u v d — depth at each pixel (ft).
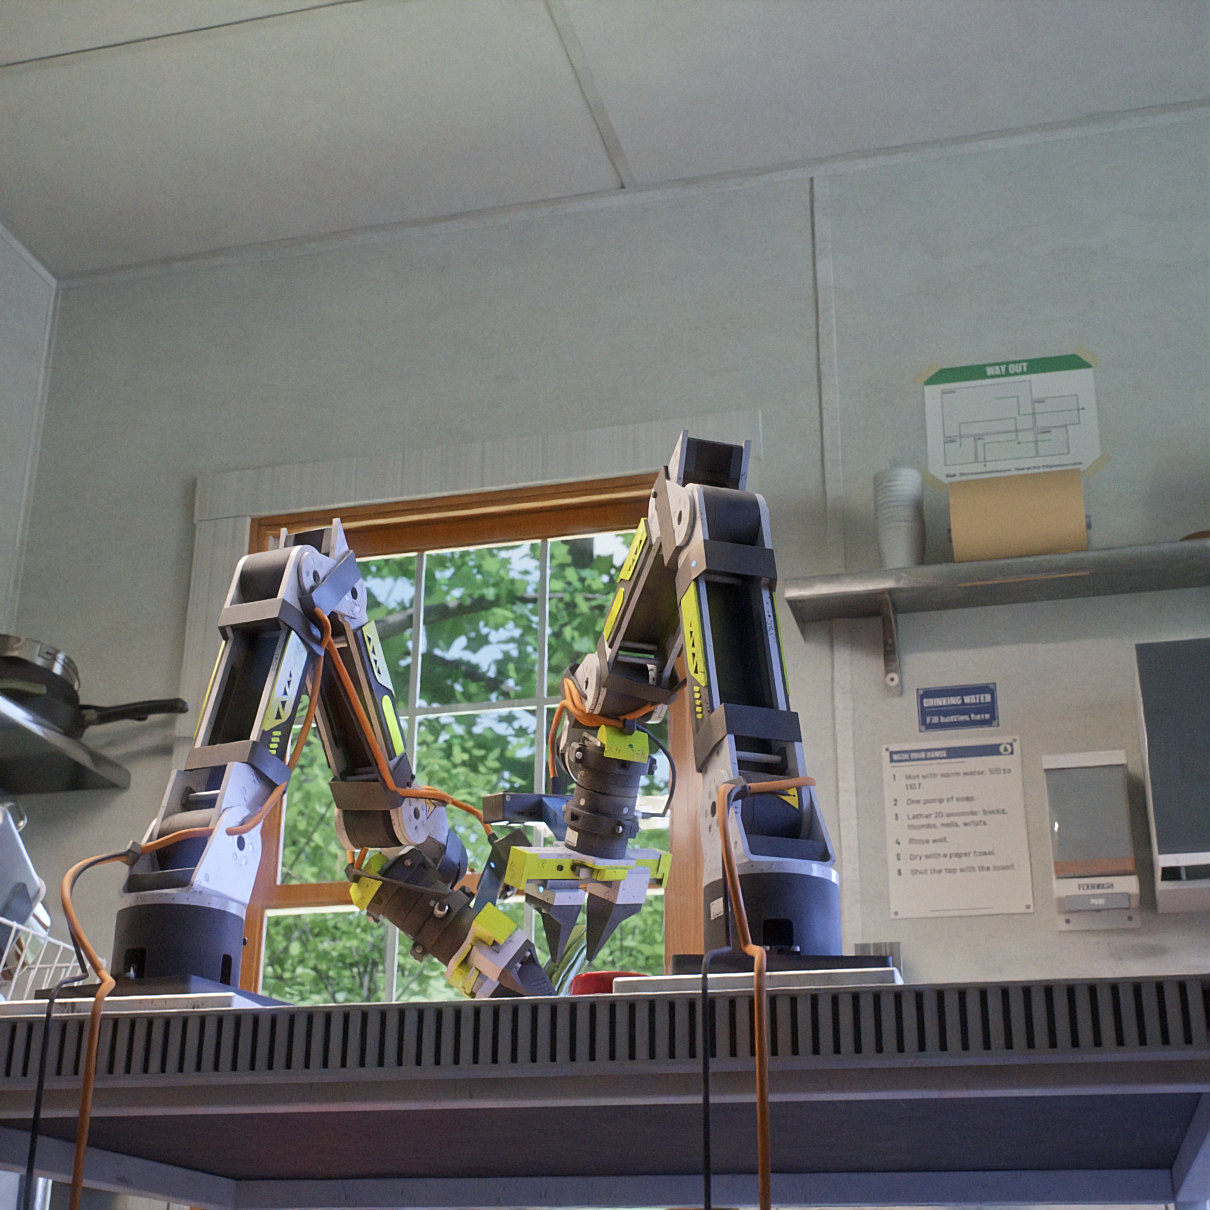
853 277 10.670
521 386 11.000
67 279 12.257
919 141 10.807
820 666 9.832
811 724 9.725
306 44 10.078
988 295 10.393
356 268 11.662
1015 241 10.475
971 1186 5.978
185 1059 3.892
